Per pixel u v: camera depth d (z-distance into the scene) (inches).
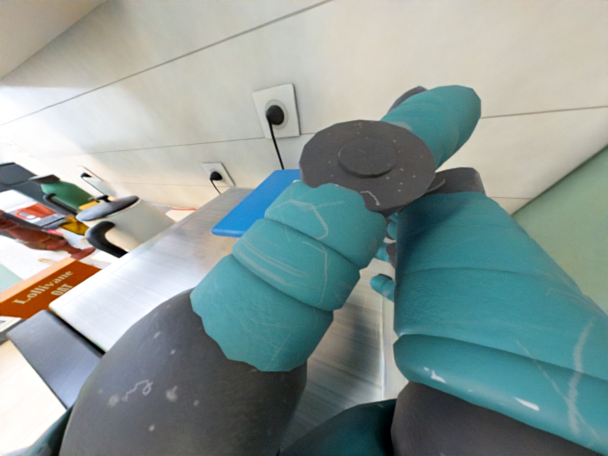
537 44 6.39
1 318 39.75
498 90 7.61
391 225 2.59
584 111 7.33
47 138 24.32
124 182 28.46
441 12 6.47
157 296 6.02
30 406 34.58
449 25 6.65
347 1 6.93
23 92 17.78
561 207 9.46
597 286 7.52
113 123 17.36
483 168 10.30
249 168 16.54
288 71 9.40
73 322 5.63
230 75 10.46
